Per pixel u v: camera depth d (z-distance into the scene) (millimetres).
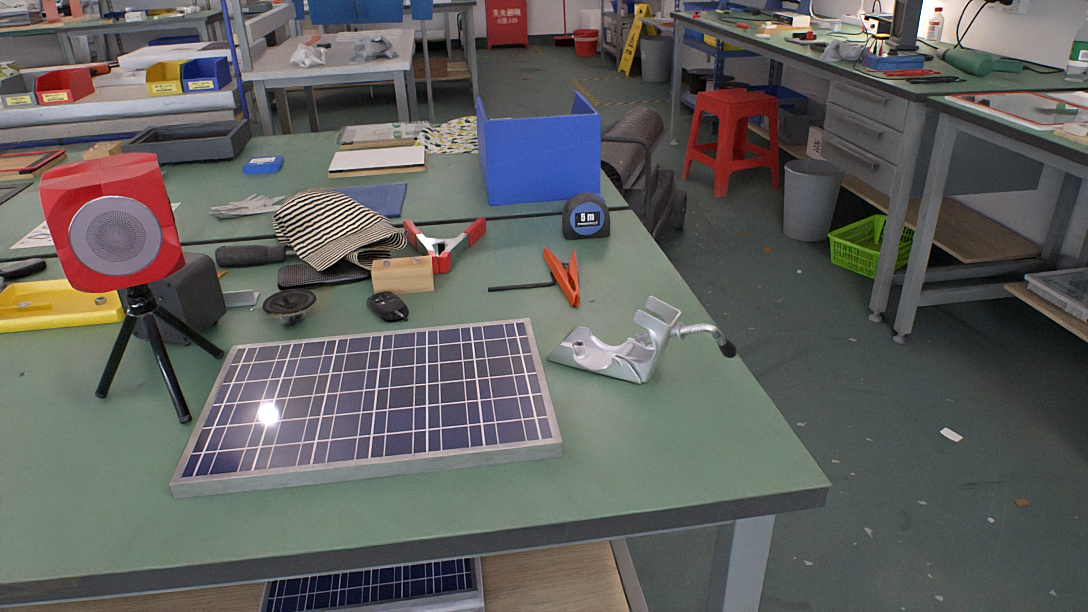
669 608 1421
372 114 5461
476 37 8376
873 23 3069
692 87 5158
